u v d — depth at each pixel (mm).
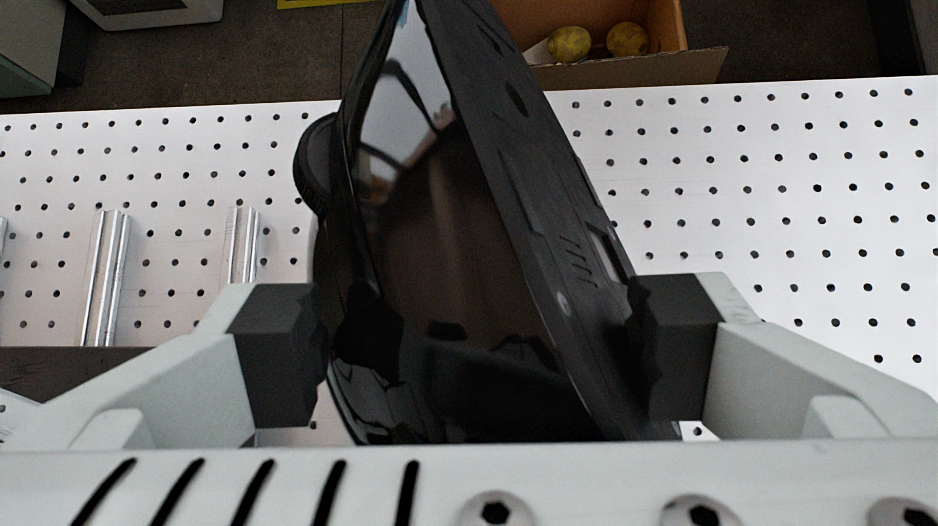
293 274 489
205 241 504
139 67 1498
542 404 81
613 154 484
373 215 97
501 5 1179
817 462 51
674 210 468
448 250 88
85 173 532
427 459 53
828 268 446
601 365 86
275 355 89
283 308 93
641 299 96
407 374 91
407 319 91
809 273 447
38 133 547
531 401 81
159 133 534
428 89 97
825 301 441
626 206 473
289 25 1480
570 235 105
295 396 92
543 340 81
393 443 99
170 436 81
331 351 110
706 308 89
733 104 483
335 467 52
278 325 89
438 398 88
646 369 94
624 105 493
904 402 68
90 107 1486
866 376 72
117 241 498
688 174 474
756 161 471
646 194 484
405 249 92
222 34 1495
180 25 1515
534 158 110
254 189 511
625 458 52
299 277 488
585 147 488
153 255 506
